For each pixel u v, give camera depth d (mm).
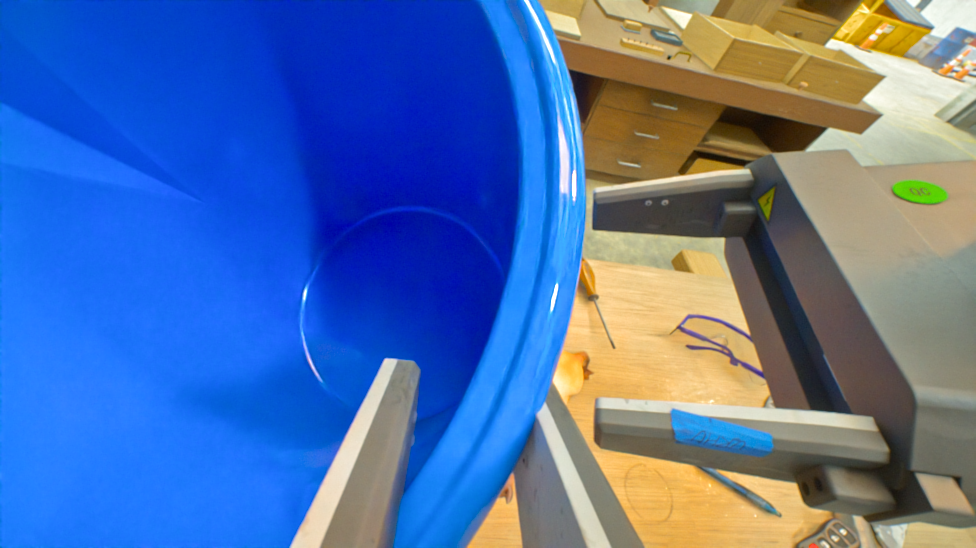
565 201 77
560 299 73
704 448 90
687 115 1784
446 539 64
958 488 71
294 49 192
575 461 58
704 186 142
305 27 179
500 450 67
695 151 2331
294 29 181
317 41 186
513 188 121
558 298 72
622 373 532
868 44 7166
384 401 69
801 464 86
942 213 101
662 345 581
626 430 93
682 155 1965
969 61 8343
